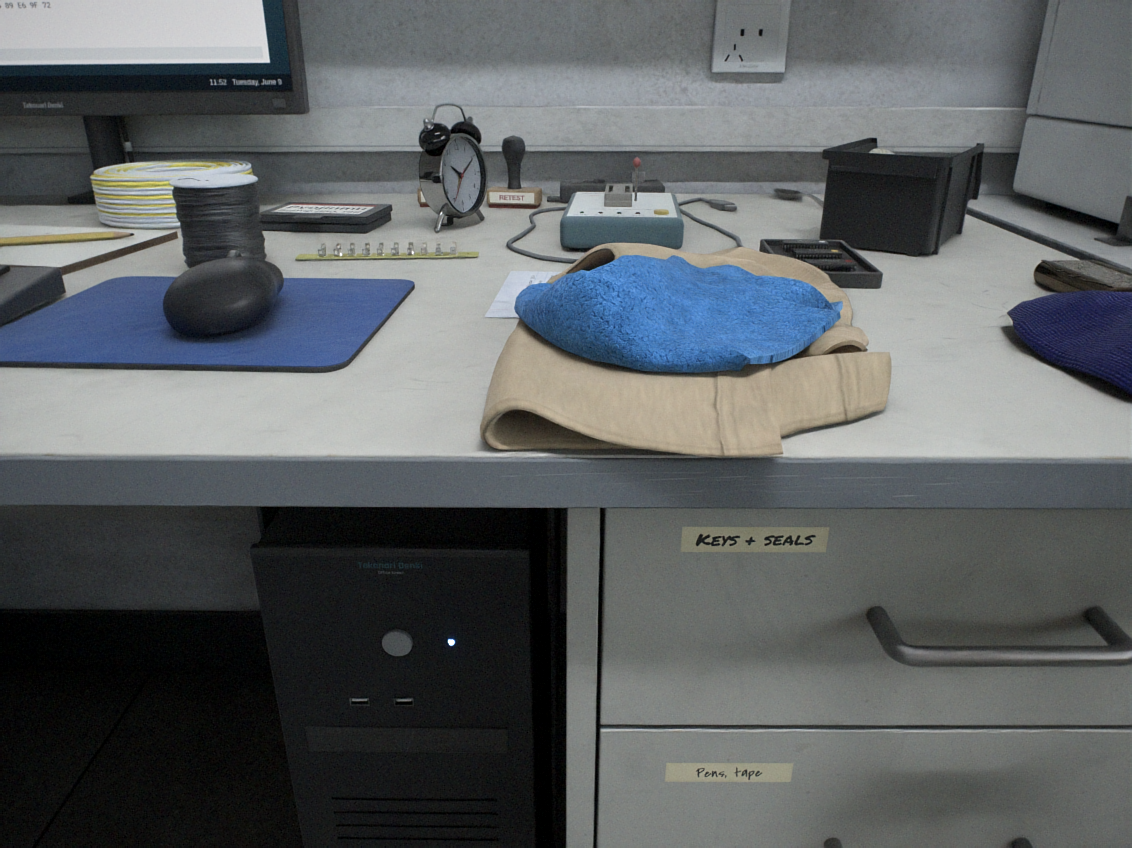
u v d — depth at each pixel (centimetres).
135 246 72.0
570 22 96.3
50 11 81.5
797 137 98.7
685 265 47.3
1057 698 43.9
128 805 110.0
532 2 95.5
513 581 52.4
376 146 99.5
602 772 46.2
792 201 97.0
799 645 42.6
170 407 40.0
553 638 61.0
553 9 95.7
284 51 82.9
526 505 35.9
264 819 108.1
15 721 123.9
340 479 35.5
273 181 103.8
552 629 60.7
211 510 114.3
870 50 97.2
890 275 64.1
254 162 102.9
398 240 76.3
